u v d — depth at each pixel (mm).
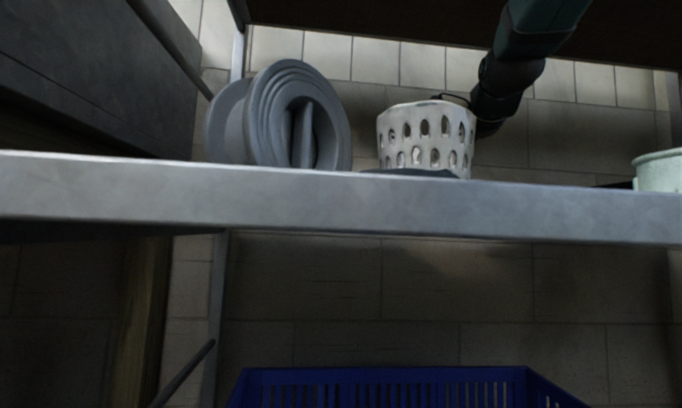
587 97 838
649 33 629
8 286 627
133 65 464
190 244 677
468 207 95
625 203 102
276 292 686
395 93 775
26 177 82
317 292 696
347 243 717
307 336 683
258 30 753
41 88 313
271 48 751
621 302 779
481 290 741
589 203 100
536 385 528
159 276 609
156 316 605
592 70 850
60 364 622
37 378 615
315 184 90
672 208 103
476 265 747
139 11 292
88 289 644
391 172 134
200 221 86
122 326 567
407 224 92
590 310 767
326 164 277
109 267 653
